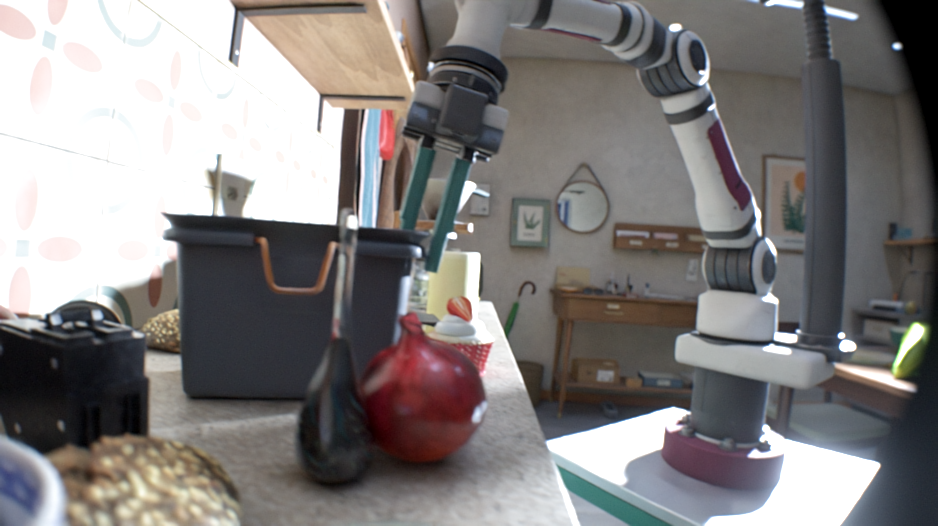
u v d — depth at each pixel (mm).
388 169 1923
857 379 1027
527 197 3235
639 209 3142
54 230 409
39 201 389
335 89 1106
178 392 340
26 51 356
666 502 492
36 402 208
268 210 887
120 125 488
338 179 1357
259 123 826
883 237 2908
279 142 915
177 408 307
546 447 290
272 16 751
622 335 3123
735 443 539
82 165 438
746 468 514
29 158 374
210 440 262
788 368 487
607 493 551
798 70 2884
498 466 259
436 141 383
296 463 245
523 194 3239
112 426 223
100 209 468
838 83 518
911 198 2773
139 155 524
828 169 520
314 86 1093
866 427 1329
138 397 238
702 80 504
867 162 2944
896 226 2801
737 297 577
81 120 431
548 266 3200
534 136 3246
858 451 2118
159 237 572
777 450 529
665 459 605
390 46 850
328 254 309
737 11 2311
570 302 2788
